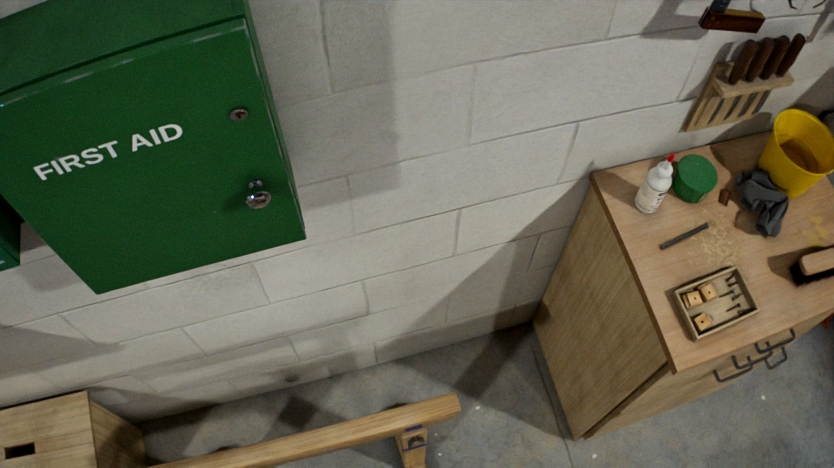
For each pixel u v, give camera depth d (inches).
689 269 52.17
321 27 33.83
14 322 50.50
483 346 87.30
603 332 63.51
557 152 52.05
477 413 83.38
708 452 80.30
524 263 70.31
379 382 85.21
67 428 63.91
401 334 78.83
